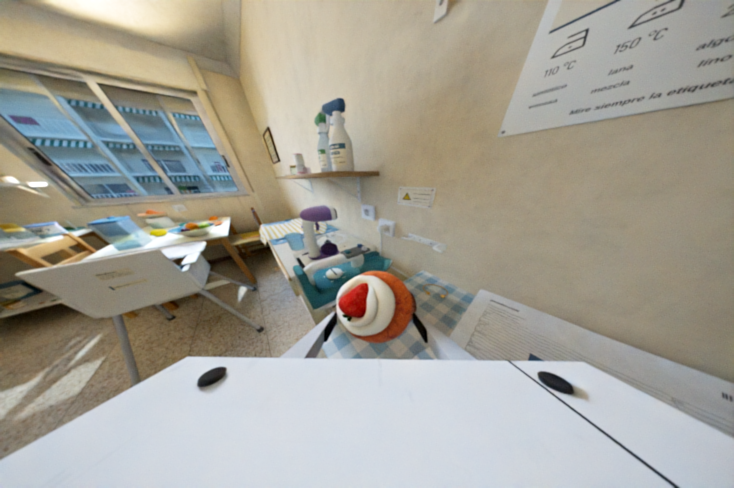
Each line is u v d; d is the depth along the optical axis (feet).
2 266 3.841
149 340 3.325
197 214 5.469
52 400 2.437
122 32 3.334
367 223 2.384
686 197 0.588
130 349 2.442
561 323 0.962
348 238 2.739
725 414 0.604
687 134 0.546
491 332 0.962
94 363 2.925
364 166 1.916
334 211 1.757
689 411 0.620
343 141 1.485
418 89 1.131
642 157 0.620
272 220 7.001
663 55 0.523
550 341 0.892
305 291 1.060
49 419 2.239
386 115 1.411
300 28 1.815
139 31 3.325
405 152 1.412
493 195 1.040
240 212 6.171
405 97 1.222
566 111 0.704
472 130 0.990
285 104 2.931
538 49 0.696
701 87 0.501
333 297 1.171
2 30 2.825
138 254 2.122
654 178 0.619
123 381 2.647
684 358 0.729
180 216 5.247
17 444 2.030
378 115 1.475
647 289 0.731
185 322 3.729
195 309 4.101
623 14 0.544
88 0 2.741
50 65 3.253
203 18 3.096
